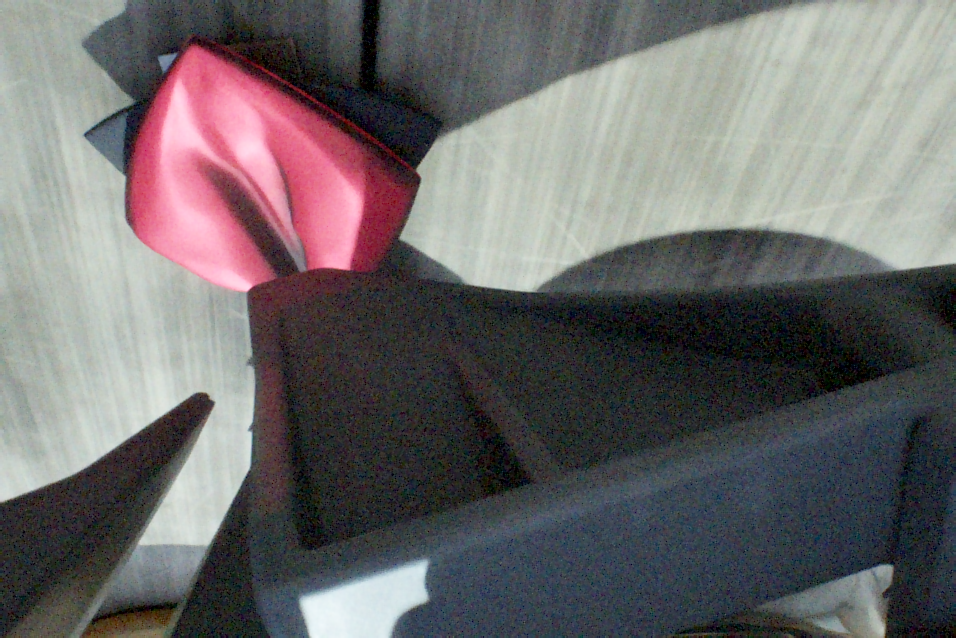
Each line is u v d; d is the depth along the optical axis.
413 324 0.132
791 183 0.192
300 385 0.125
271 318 0.138
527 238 0.206
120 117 0.170
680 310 0.114
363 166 0.166
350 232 0.173
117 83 0.181
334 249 0.177
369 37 0.190
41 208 0.205
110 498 0.114
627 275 0.213
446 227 0.204
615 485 0.079
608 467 0.080
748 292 0.109
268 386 0.117
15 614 0.095
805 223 0.200
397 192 0.170
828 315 0.104
